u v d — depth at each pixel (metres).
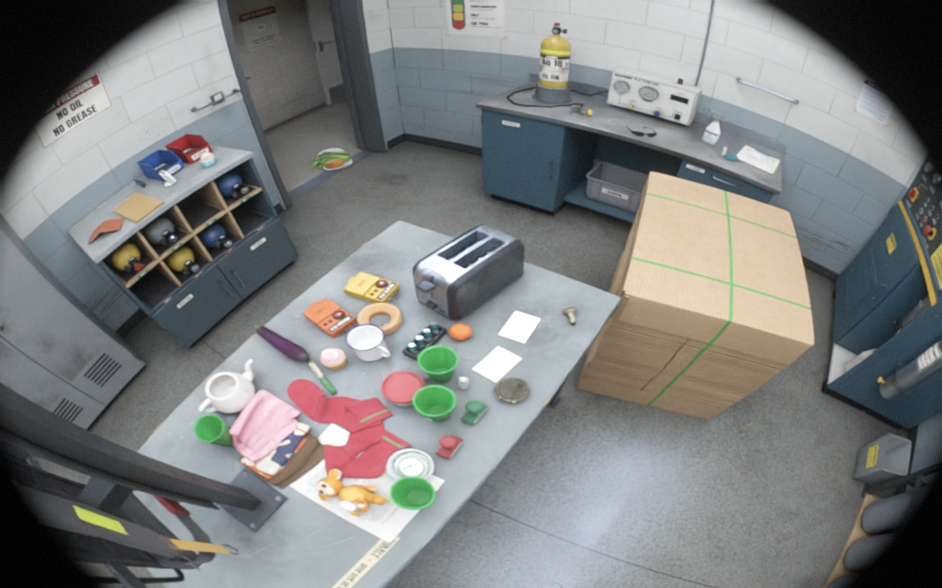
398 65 2.693
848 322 1.818
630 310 1.308
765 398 1.855
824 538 1.306
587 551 1.454
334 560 0.759
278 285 2.387
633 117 2.014
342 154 3.282
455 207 2.790
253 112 2.069
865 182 1.645
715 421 1.800
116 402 1.872
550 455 1.745
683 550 1.410
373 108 2.879
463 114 2.916
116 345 1.733
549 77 1.957
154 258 1.613
